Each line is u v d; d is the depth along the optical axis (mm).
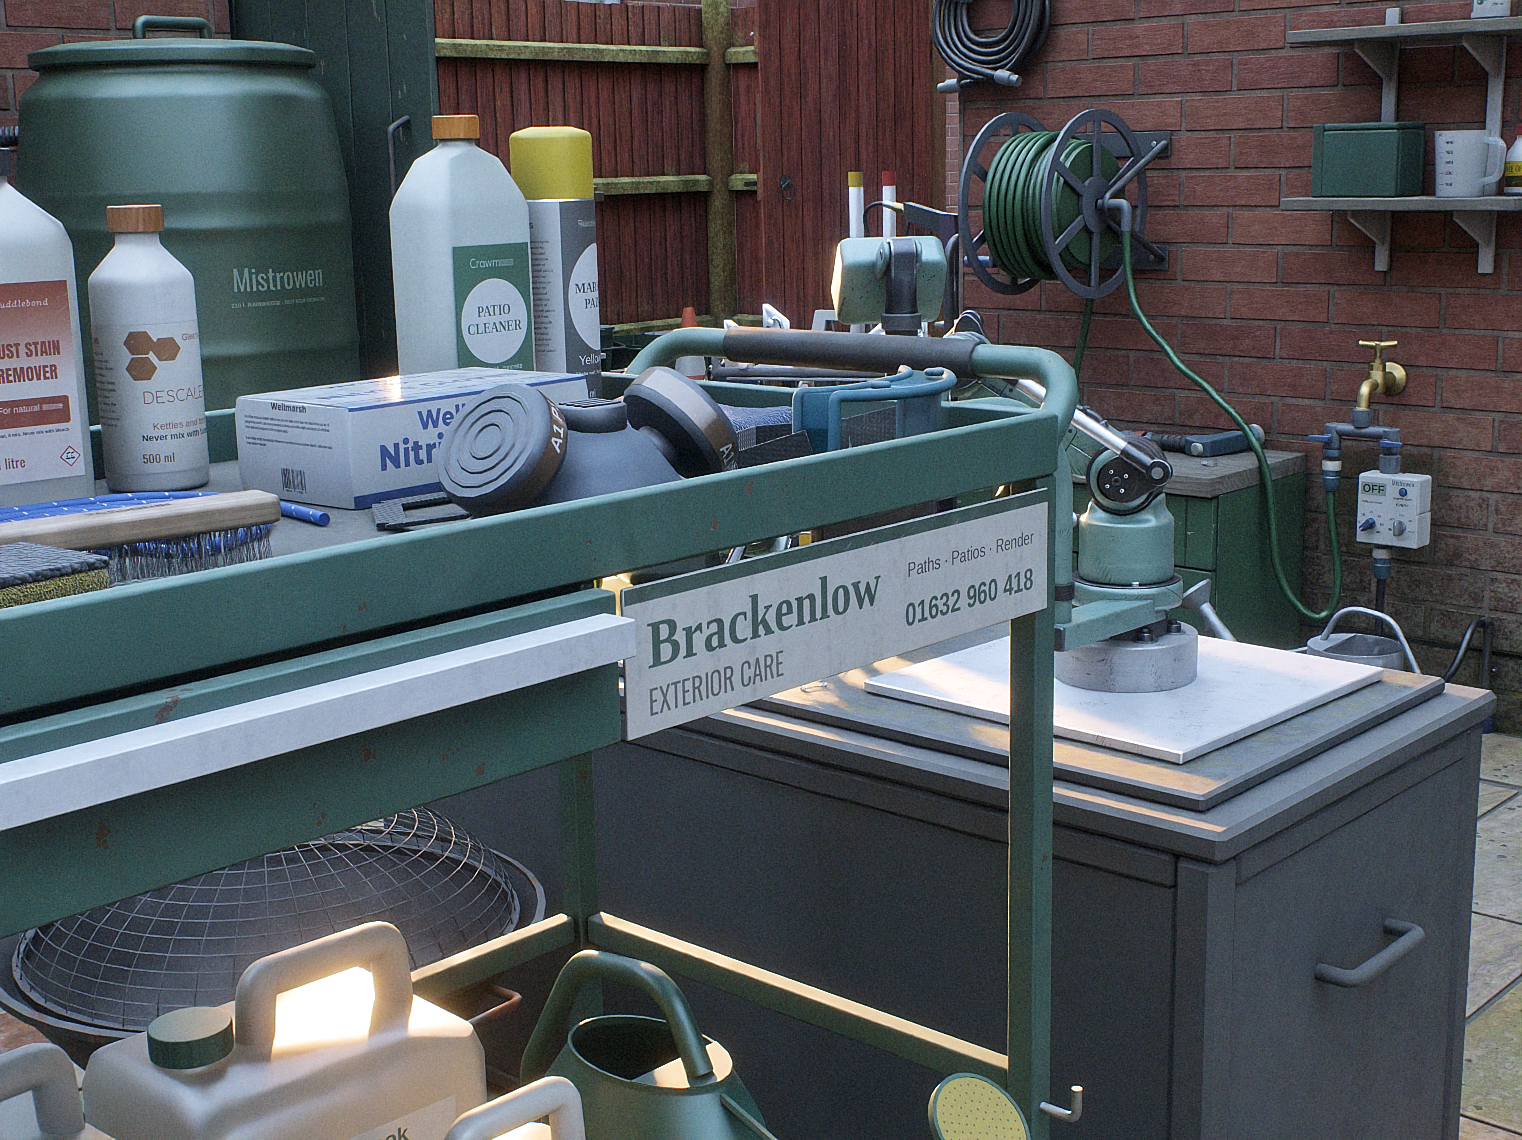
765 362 1627
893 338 1532
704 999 2047
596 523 1030
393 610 938
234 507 1035
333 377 3410
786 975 1956
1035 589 1347
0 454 1213
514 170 1547
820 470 1160
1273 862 1662
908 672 1973
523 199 1509
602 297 9099
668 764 2023
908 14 8275
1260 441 3880
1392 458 3606
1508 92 3478
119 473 1302
